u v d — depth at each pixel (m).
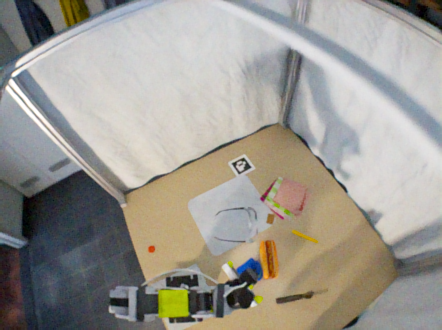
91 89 0.541
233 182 0.964
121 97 0.605
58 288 1.361
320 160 1.820
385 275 0.681
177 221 0.888
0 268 1.427
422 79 0.392
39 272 1.428
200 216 0.891
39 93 0.453
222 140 1.058
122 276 1.423
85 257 1.505
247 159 1.025
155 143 0.830
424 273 0.526
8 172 1.484
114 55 0.498
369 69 0.161
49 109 0.505
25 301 1.275
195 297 0.488
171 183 0.987
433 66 0.346
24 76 0.396
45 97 0.471
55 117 0.534
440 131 0.119
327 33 0.602
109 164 0.796
